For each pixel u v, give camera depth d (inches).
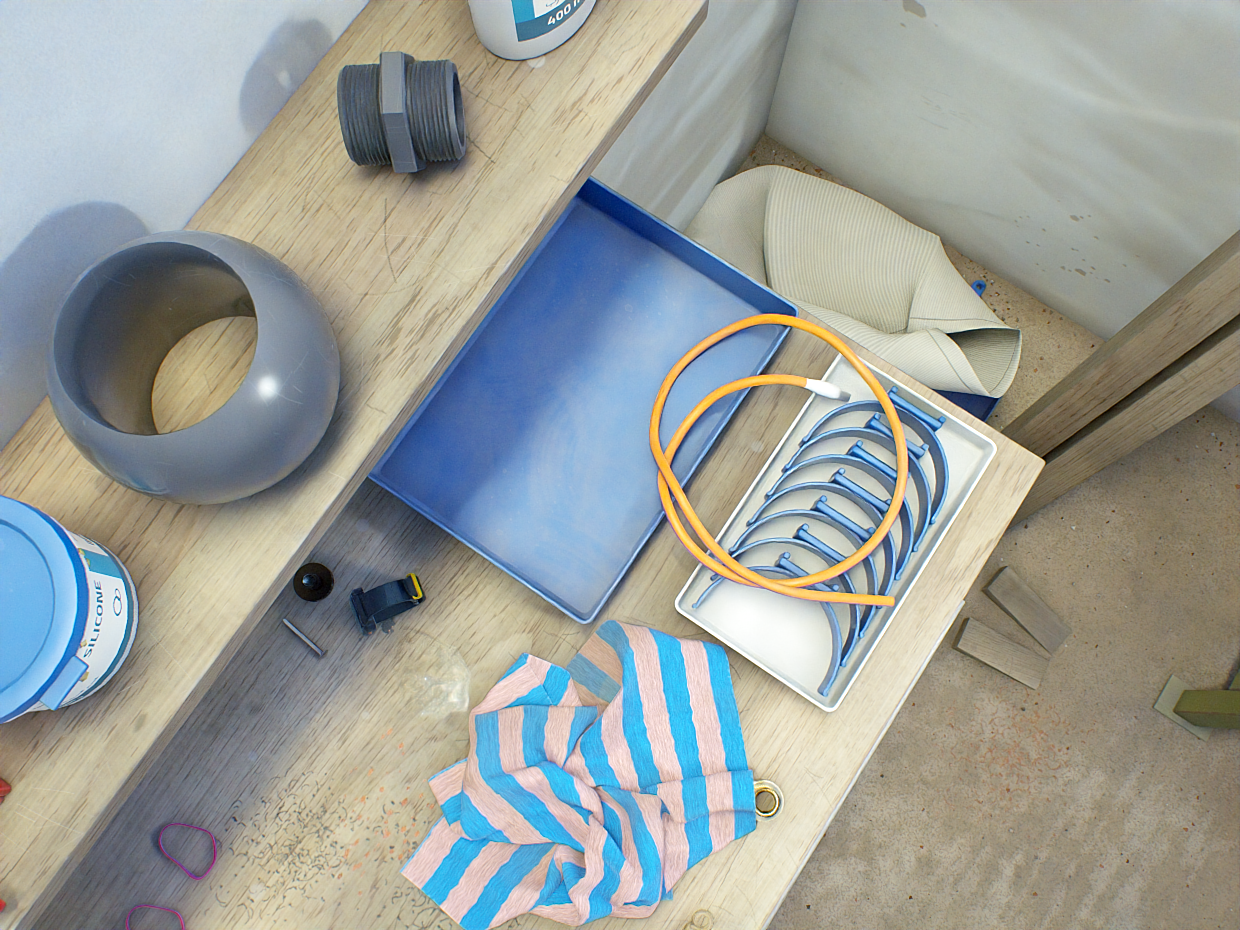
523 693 31.77
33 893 18.63
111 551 19.87
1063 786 61.71
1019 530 64.79
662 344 34.16
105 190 18.67
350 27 22.12
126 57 17.29
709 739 31.69
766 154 69.92
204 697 32.00
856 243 60.99
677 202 59.37
